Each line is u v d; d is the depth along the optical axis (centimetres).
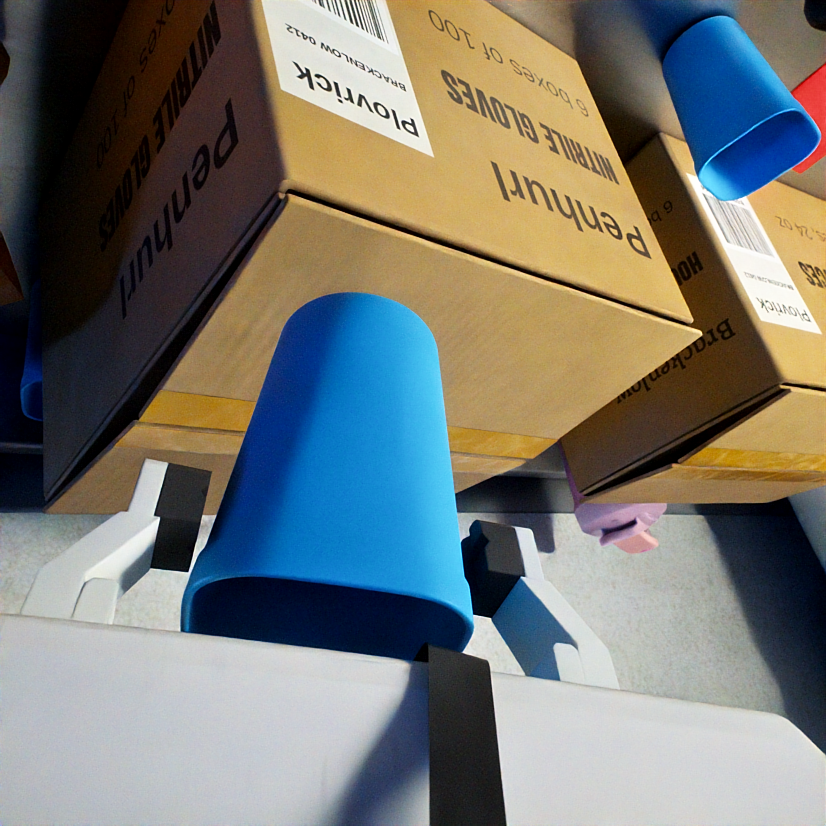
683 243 53.9
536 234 33.1
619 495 59.4
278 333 29.1
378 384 18.9
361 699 12.5
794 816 13.8
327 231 25.1
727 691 100.1
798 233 61.8
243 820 10.7
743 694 101.8
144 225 33.6
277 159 24.5
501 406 40.1
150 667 11.8
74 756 10.6
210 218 28.0
